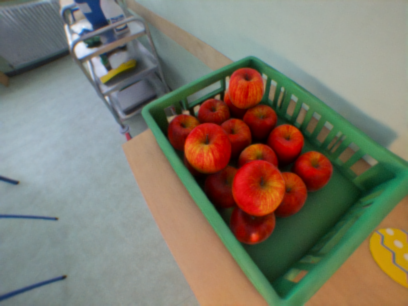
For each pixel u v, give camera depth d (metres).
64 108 1.970
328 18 0.302
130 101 1.461
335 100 0.380
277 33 0.420
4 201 1.379
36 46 2.413
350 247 0.198
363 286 0.263
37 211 1.299
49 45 2.562
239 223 0.270
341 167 0.352
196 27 0.741
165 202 0.380
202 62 0.885
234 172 0.315
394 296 0.256
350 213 0.300
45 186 1.419
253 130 0.380
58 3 2.247
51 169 1.510
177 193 0.388
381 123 0.314
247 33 0.511
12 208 1.336
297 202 0.277
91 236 1.164
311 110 0.352
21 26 2.226
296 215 0.324
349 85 0.333
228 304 0.270
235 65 0.412
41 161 1.574
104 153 1.541
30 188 1.423
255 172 0.238
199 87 0.400
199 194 0.259
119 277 1.014
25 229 1.230
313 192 0.343
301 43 0.378
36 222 1.251
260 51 0.509
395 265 0.272
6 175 1.527
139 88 1.538
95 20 1.193
